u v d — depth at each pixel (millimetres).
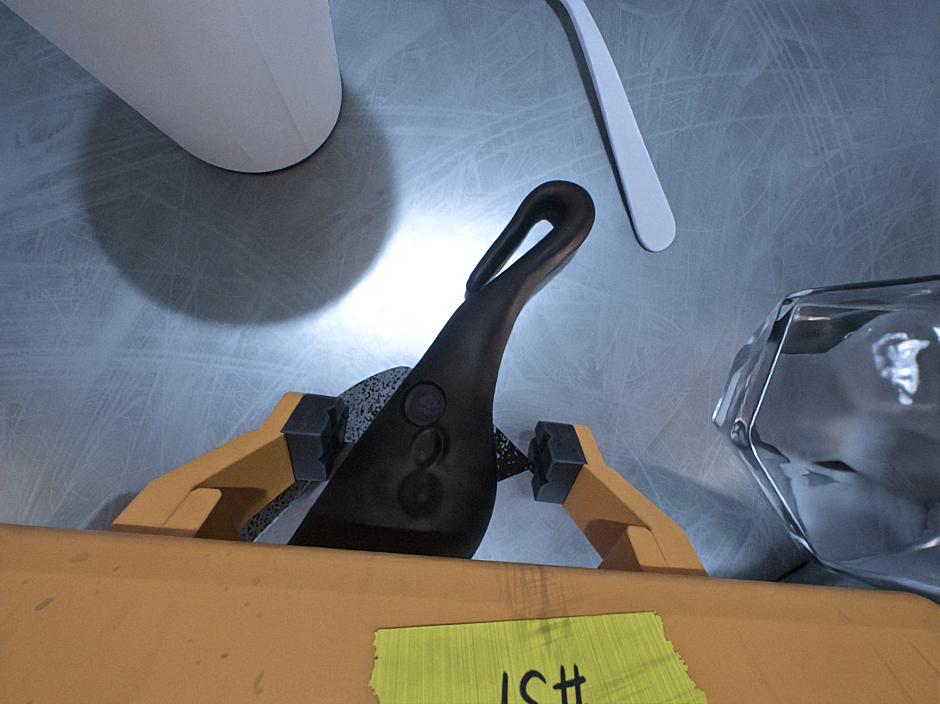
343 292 115
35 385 101
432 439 88
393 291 117
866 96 149
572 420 125
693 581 57
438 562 53
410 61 120
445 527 83
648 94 134
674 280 133
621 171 127
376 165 118
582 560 124
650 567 65
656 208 130
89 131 105
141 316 106
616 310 129
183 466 68
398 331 117
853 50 149
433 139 121
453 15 123
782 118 142
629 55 133
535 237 125
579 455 89
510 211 124
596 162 130
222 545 51
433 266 119
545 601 50
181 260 108
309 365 112
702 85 137
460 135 122
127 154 107
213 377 108
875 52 151
